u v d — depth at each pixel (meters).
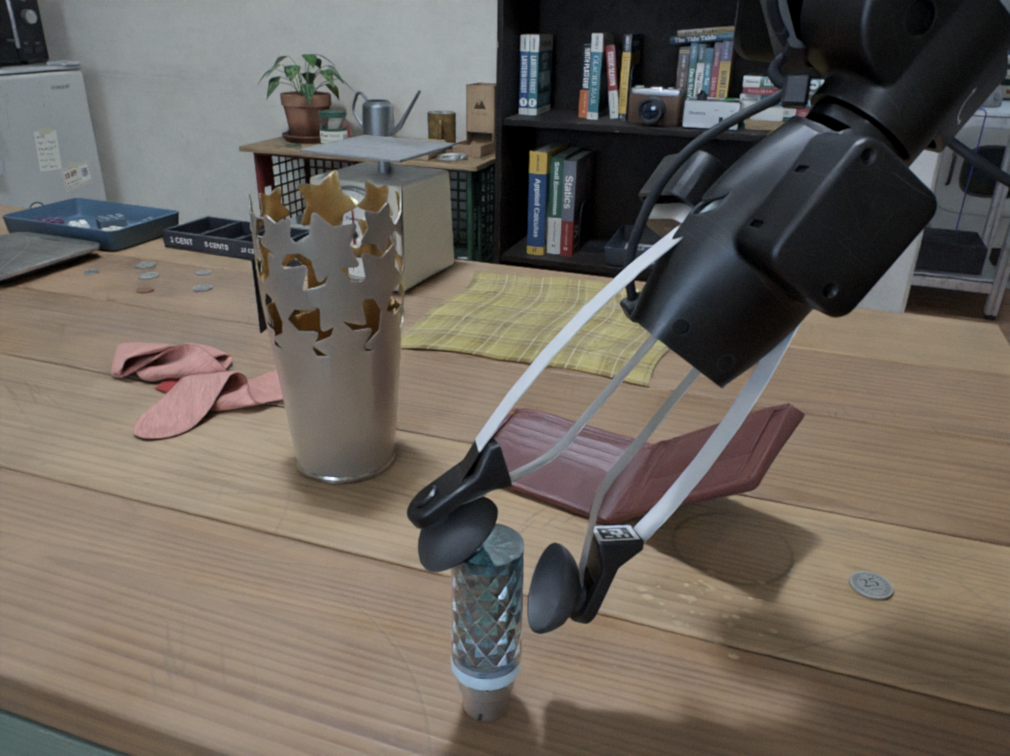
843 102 0.292
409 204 0.890
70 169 2.642
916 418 0.665
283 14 2.433
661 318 0.309
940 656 0.418
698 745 0.365
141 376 0.695
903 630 0.436
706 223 0.301
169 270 0.991
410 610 0.442
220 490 0.548
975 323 0.873
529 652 0.415
